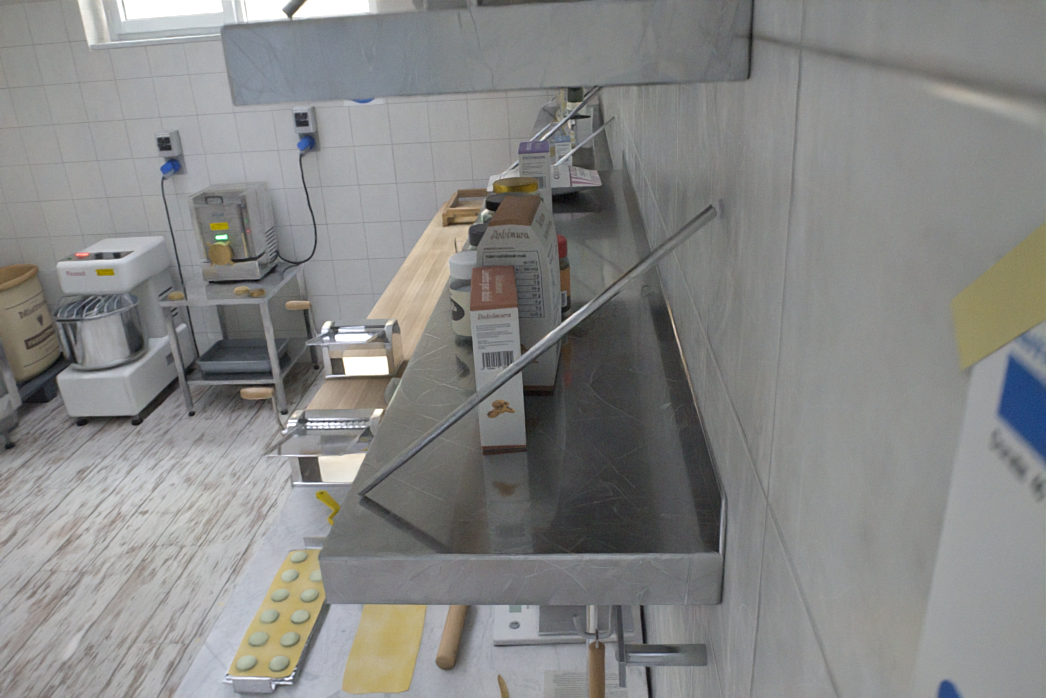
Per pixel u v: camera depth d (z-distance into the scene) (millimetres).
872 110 225
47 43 4004
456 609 1298
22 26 3977
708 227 537
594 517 542
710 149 519
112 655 2529
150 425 3998
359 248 4331
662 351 788
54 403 4296
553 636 1250
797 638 323
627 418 667
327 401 2092
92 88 4081
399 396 728
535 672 1204
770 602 373
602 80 392
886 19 212
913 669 204
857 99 237
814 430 294
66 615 2715
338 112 4052
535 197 740
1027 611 147
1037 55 141
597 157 2546
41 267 4499
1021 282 147
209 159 4190
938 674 187
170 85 4050
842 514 262
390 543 528
